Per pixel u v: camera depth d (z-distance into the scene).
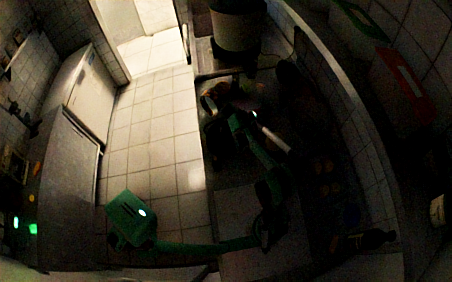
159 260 1.352
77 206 1.215
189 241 1.426
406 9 0.207
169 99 2.150
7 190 0.639
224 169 0.774
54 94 1.268
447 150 0.127
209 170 0.777
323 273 0.538
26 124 0.936
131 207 0.277
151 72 2.434
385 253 0.361
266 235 0.331
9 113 0.674
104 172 1.775
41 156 0.904
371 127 0.289
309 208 0.663
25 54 0.898
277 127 0.844
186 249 0.360
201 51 1.159
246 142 0.478
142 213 0.274
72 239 1.017
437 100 0.191
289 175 0.299
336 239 0.568
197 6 1.687
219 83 0.984
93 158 1.662
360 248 0.448
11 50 0.604
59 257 0.787
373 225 0.517
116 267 1.305
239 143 0.475
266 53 1.103
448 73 0.128
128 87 2.351
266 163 0.383
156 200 1.608
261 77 0.998
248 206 0.682
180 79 2.292
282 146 0.353
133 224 0.253
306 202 0.676
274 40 1.171
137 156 1.834
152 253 0.356
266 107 0.901
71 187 1.213
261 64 1.046
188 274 0.936
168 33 2.910
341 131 0.731
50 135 0.990
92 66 1.687
